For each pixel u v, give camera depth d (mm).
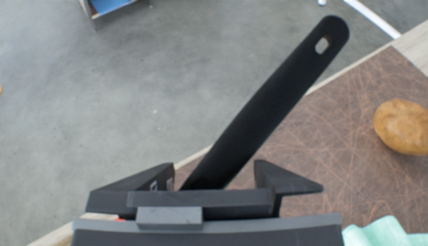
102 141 1515
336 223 103
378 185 340
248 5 2176
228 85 1716
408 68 459
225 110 1617
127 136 1531
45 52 1948
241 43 1921
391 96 421
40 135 1538
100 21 2117
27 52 1967
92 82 1753
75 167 1427
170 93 1688
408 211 318
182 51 1883
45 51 1955
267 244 99
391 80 441
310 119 398
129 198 109
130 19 2107
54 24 2148
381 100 417
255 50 1882
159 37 1970
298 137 382
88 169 1422
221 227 105
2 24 2255
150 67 1808
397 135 329
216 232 104
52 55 1922
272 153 370
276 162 363
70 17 2185
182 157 1462
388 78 443
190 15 2107
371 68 455
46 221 1258
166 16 2108
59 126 1571
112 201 114
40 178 1387
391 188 337
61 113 1623
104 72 1798
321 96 420
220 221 107
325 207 328
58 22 2159
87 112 1623
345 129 388
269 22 2053
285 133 386
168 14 2122
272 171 155
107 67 1822
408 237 285
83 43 1975
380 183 342
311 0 2242
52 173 1405
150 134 1537
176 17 2097
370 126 390
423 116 316
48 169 1418
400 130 325
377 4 2276
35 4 2388
